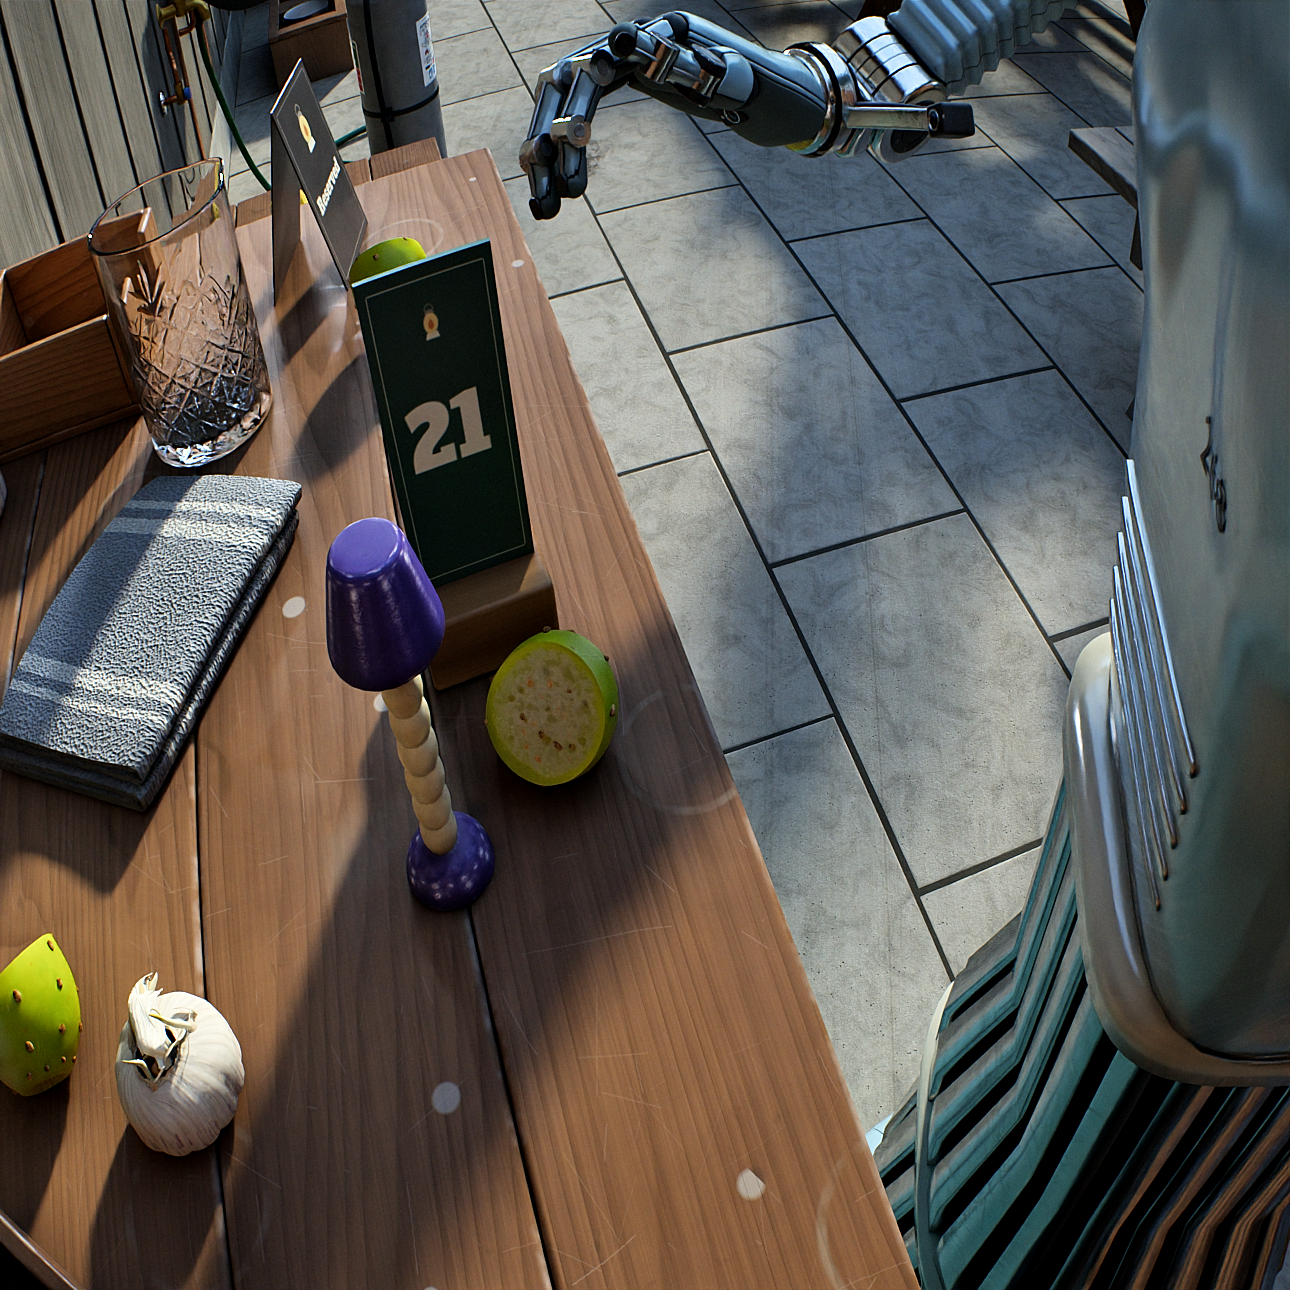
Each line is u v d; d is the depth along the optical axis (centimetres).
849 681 179.8
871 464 209.1
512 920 49.7
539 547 57.1
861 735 173.7
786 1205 41.9
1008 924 73.8
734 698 179.2
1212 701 34.5
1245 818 33.8
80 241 77.7
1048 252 253.3
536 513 64.4
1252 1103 46.7
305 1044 46.7
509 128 306.5
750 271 250.1
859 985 150.4
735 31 344.2
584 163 53.3
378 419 71.1
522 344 74.4
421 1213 42.4
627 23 50.3
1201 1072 44.1
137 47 192.2
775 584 192.7
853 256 252.6
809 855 162.3
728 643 185.7
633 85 60.9
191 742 56.7
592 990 47.6
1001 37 64.9
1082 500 201.5
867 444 212.5
